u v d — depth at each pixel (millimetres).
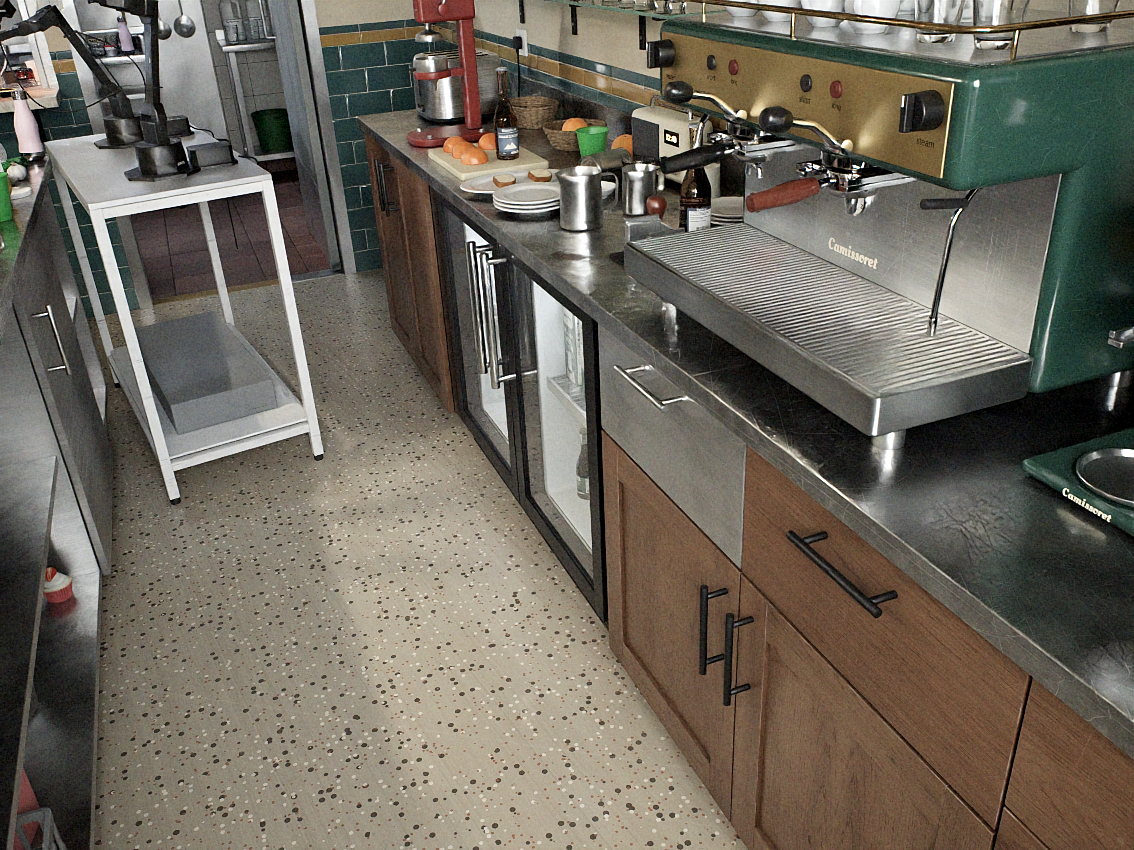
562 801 1857
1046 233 1102
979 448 1173
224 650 2296
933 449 1176
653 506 1680
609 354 1716
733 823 1654
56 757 1855
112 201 2494
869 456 1169
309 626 2358
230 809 1881
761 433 1238
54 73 3905
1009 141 996
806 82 1182
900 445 1180
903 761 1137
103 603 2482
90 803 1752
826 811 1354
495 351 2310
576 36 2931
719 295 1393
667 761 1931
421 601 2422
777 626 1354
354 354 3824
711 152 1390
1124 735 794
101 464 2674
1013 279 1161
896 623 1090
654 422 1597
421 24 4349
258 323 4176
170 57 6187
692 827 1790
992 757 986
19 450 2205
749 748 1528
